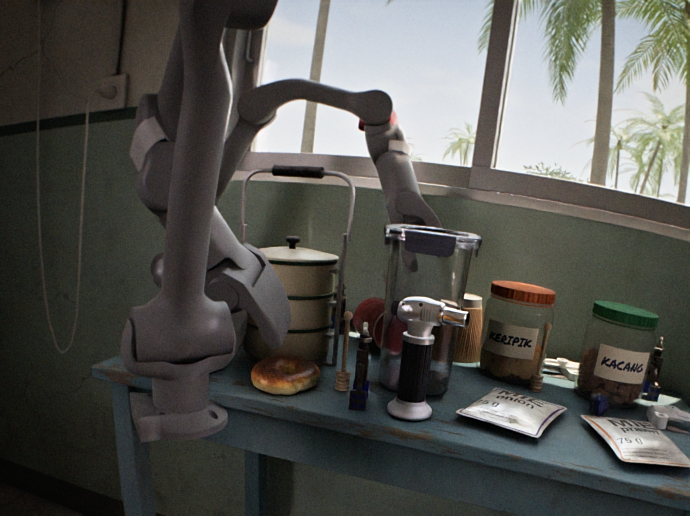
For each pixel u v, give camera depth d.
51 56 1.065
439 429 0.694
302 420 0.705
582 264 0.998
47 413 1.516
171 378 0.566
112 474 1.529
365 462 0.735
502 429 0.721
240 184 1.100
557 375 0.991
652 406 0.832
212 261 0.618
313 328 0.830
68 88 1.091
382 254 1.089
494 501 0.709
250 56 1.044
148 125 0.506
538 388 0.885
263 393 0.735
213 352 0.584
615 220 0.976
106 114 1.099
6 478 1.704
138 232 1.204
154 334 0.534
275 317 0.682
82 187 1.101
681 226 0.952
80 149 1.152
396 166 0.933
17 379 1.503
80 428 1.497
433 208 1.028
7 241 1.317
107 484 1.551
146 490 0.878
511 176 1.000
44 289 1.296
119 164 1.145
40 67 1.083
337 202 1.068
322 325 0.846
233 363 0.838
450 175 1.061
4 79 1.118
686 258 0.941
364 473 0.742
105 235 1.229
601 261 0.987
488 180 1.014
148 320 0.530
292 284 0.784
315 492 1.355
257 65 1.050
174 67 0.459
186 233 0.484
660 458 0.667
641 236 0.949
